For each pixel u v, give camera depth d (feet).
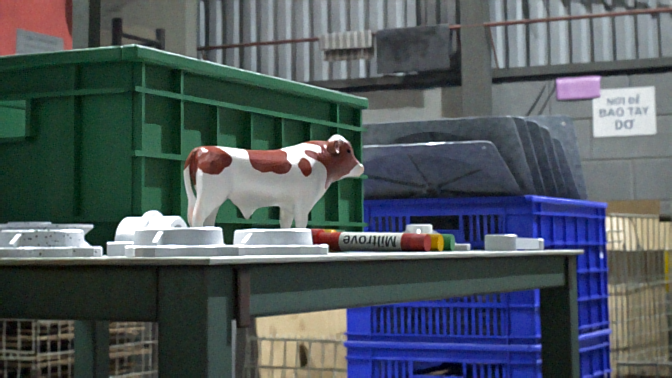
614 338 14.394
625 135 21.863
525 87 22.692
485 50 22.779
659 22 22.175
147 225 2.993
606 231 11.972
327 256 2.723
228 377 2.386
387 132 9.500
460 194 9.418
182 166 3.640
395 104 23.660
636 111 21.825
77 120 3.542
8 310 2.515
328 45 23.956
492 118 9.118
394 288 3.061
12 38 21.154
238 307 2.415
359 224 4.646
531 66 22.687
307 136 4.366
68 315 2.455
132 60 3.478
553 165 10.008
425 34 23.122
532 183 9.359
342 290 2.820
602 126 22.044
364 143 9.634
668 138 21.567
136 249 2.436
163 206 3.593
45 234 2.638
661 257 16.232
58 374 13.748
